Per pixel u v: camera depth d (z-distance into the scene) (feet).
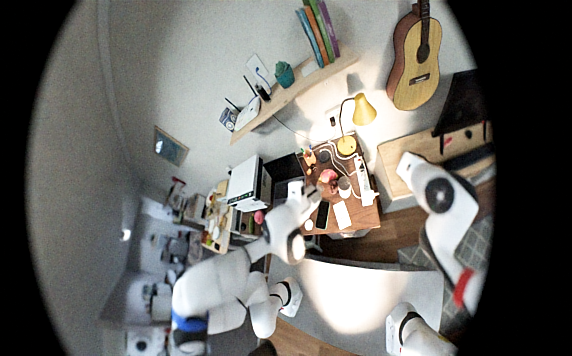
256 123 1.851
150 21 0.880
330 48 0.929
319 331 1.504
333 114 2.044
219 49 1.464
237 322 1.089
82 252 1.483
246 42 1.386
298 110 2.272
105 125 1.885
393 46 0.799
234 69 1.743
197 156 4.039
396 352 0.509
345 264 2.883
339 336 1.259
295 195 1.301
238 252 1.077
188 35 1.226
